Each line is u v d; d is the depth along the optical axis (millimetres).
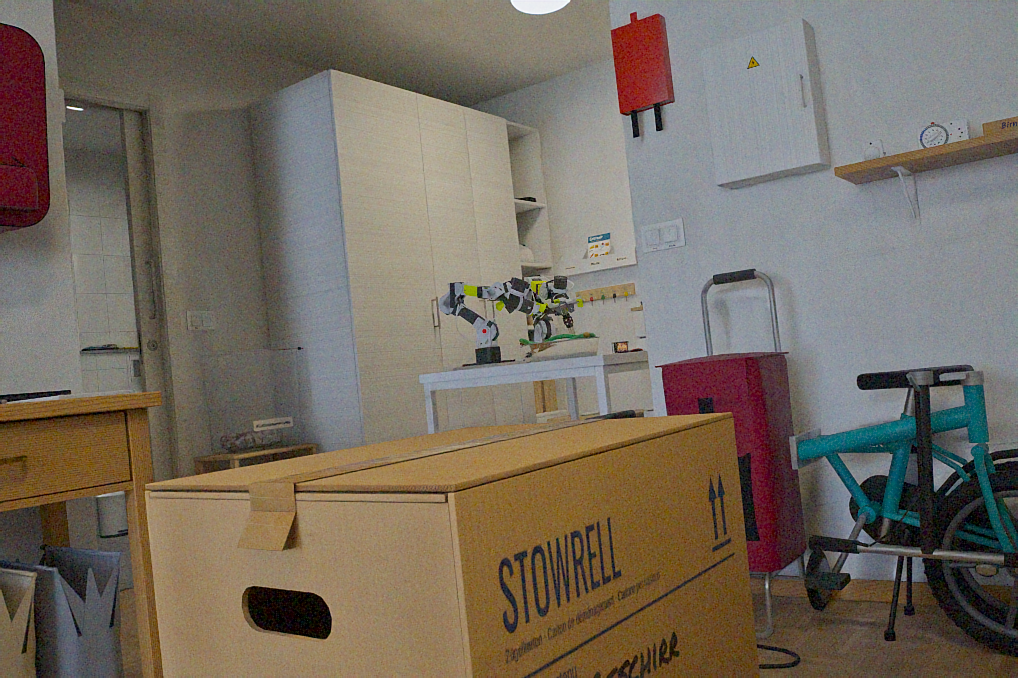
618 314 4902
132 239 3691
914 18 2232
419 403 4066
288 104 3993
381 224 3982
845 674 1854
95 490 1519
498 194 4733
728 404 2165
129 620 2985
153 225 3735
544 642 534
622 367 2917
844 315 2372
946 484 2036
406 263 4091
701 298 2482
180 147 3855
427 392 3260
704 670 705
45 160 1716
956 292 2200
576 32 4430
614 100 4865
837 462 2184
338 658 543
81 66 3513
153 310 3728
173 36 3878
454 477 511
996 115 2128
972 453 1852
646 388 4531
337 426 3872
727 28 2539
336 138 3811
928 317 2243
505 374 3030
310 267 3940
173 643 656
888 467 2316
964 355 2195
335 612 543
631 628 618
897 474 2093
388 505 511
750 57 2401
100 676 1532
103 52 3597
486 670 487
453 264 4367
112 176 5650
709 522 739
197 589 633
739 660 761
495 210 4697
